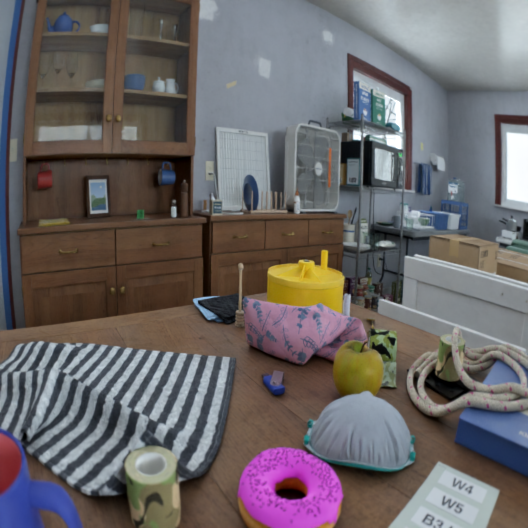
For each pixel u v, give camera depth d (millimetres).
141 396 502
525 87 3376
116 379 539
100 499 313
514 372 458
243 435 440
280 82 2927
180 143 2182
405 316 1023
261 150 2875
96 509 299
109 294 1948
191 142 2222
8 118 1796
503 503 267
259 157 2865
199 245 2230
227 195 2699
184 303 2222
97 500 311
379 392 532
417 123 4220
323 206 2890
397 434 372
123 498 321
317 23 3078
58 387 446
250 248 2445
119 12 1846
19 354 554
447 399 490
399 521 289
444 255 1343
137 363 598
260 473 320
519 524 241
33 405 388
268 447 418
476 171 4430
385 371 566
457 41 2960
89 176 2090
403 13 2798
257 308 645
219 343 708
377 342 587
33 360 542
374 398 406
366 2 2788
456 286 1020
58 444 372
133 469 289
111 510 302
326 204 3048
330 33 3183
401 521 288
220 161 2666
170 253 2129
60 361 563
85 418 424
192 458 387
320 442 398
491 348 551
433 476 338
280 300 836
